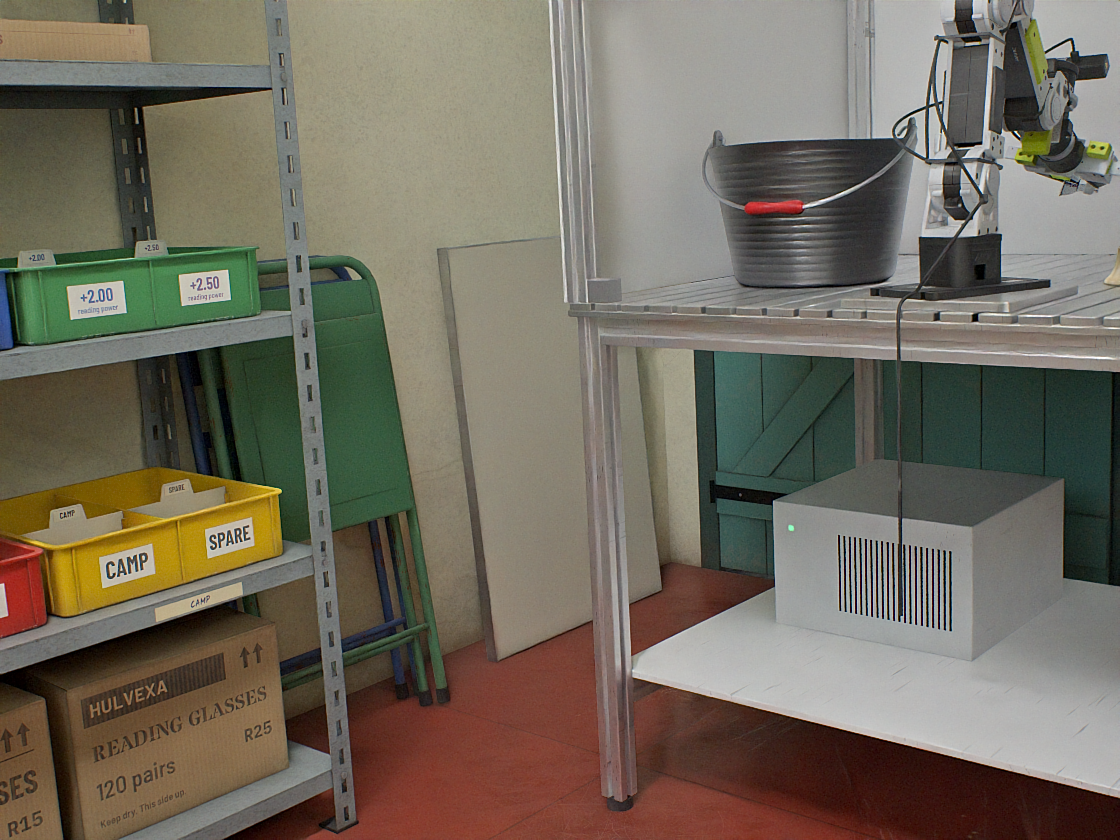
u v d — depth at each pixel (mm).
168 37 2409
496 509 2981
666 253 2316
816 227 2109
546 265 3104
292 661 2570
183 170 2453
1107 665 2151
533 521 3069
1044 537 2393
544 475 3097
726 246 2451
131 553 1958
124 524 2102
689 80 2329
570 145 2084
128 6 2301
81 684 1954
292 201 2102
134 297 1930
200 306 2012
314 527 2152
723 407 3470
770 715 2618
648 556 3381
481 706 2740
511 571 3016
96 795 1982
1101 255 2480
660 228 2298
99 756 1980
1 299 1785
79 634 1863
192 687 2086
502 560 2994
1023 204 2584
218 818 2067
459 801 2327
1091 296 1821
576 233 2094
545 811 2274
